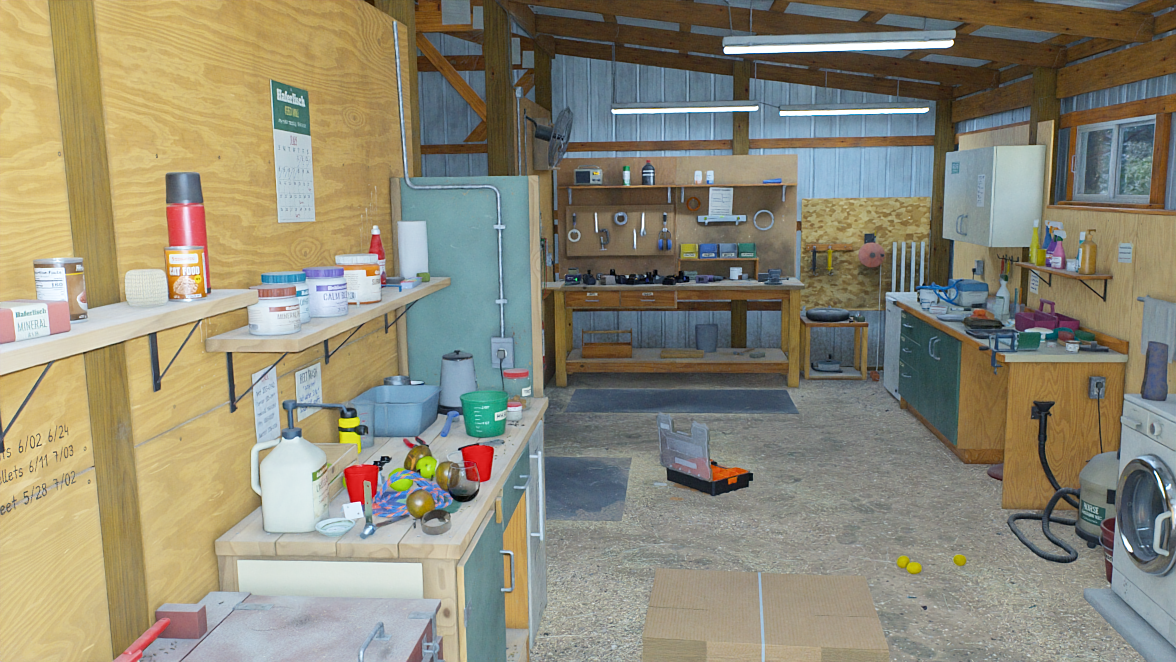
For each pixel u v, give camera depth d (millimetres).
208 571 2373
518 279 3908
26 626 1711
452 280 3932
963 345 5953
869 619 3685
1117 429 5107
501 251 3874
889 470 5965
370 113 3632
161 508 2156
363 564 2342
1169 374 4612
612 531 4972
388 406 3329
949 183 7151
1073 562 4493
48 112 1772
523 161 7303
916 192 8884
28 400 1616
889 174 8882
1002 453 6037
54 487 1787
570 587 4285
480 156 9174
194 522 2303
